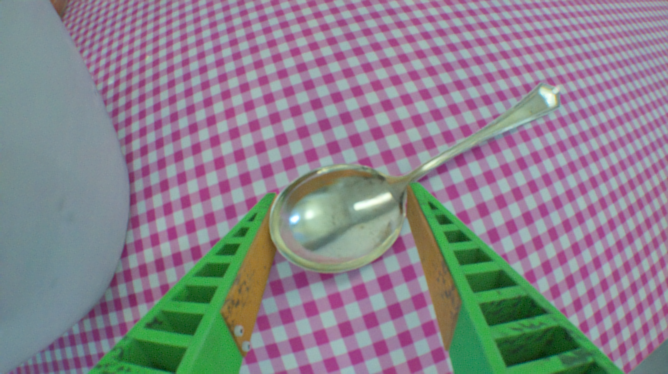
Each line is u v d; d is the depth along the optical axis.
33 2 0.055
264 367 0.117
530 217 0.128
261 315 0.123
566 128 0.140
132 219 0.139
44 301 0.068
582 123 0.140
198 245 0.134
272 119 0.150
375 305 0.122
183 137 0.151
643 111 0.141
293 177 0.140
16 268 0.054
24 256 0.056
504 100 0.146
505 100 0.146
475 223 0.129
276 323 0.122
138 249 0.135
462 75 0.152
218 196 0.140
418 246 0.101
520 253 0.123
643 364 0.099
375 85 0.152
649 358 0.099
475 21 0.164
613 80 0.149
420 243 0.098
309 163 0.142
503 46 0.158
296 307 0.124
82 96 0.084
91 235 0.092
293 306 0.124
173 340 0.054
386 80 0.153
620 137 0.136
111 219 0.110
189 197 0.141
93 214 0.092
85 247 0.088
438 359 0.113
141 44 0.177
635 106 0.142
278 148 0.145
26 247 0.057
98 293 0.113
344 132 0.145
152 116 0.157
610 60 0.154
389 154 0.141
